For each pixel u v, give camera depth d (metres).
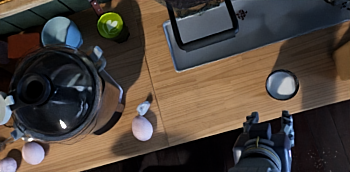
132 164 1.833
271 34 0.888
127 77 0.955
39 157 0.930
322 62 0.856
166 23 0.948
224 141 1.752
